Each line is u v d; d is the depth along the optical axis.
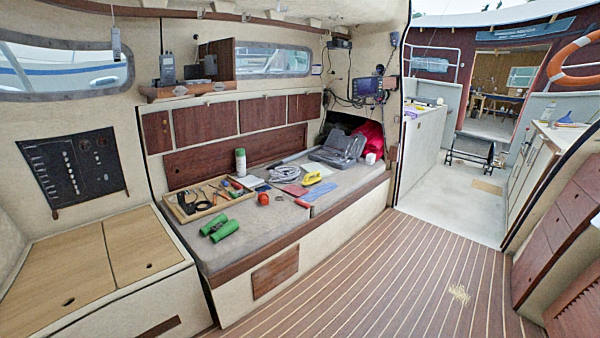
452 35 4.916
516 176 2.118
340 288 1.352
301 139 2.143
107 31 0.900
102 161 1.073
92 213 1.090
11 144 0.815
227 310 1.055
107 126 1.054
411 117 1.943
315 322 1.135
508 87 8.131
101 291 0.709
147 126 1.198
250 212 1.270
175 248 0.976
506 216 1.914
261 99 1.693
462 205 2.181
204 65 1.241
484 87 8.776
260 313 1.184
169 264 0.883
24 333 0.596
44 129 0.863
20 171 0.849
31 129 0.837
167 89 0.862
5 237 0.806
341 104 2.116
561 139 1.405
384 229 1.890
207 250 0.982
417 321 1.088
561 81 2.520
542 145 1.551
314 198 1.410
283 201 1.382
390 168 2.018
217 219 1.115
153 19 0.996
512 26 4.102
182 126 1.346
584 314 0.838
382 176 1.895
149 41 1.053
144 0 0.770
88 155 1.014
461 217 1.986
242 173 1.660
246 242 1.052
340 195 1.529
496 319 1.064
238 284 1.058
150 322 0.826
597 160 0.962
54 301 0.667
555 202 1.119
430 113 2.385
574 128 1.795
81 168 1.002
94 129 1.010
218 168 1.620
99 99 0.986
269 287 1.226
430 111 2.367
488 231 1.760
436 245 1.661
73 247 0.894
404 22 1.394
